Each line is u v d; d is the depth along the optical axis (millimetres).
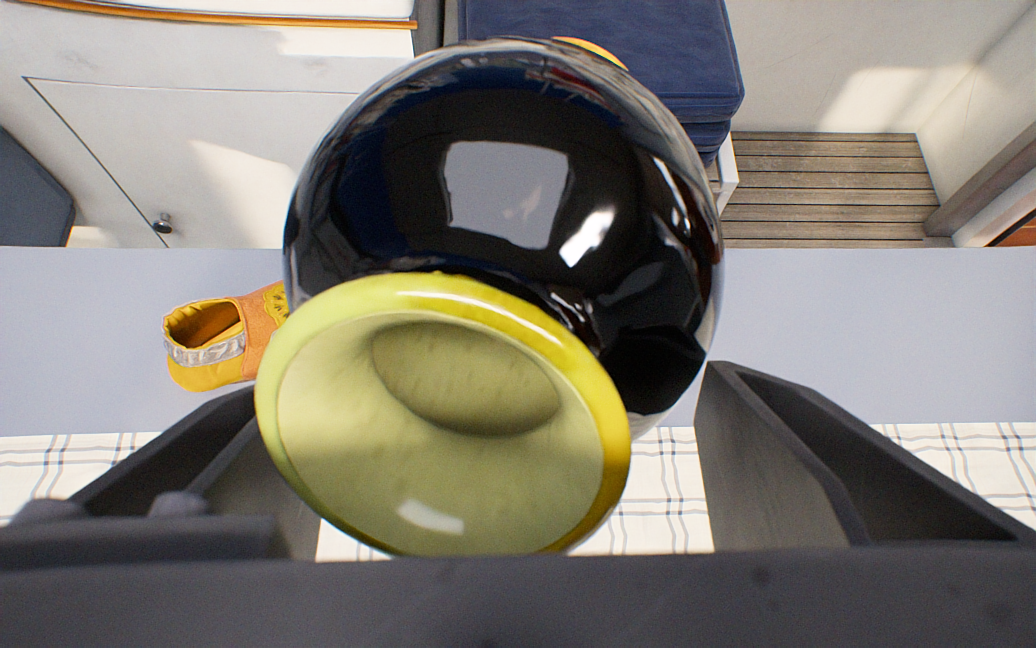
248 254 534
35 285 514
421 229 78
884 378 511
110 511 80
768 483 79
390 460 86
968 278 554
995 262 562
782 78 1537
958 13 1408
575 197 78
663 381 91
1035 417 502
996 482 479
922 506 80
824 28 1418
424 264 76
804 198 1605
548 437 83
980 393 509
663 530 453
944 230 1549
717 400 98
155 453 83
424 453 89
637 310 83
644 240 81
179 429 85
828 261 556
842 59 1493
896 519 84
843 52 1476
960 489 77
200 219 1041
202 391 473
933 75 1545
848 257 558
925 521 81
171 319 452
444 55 88
